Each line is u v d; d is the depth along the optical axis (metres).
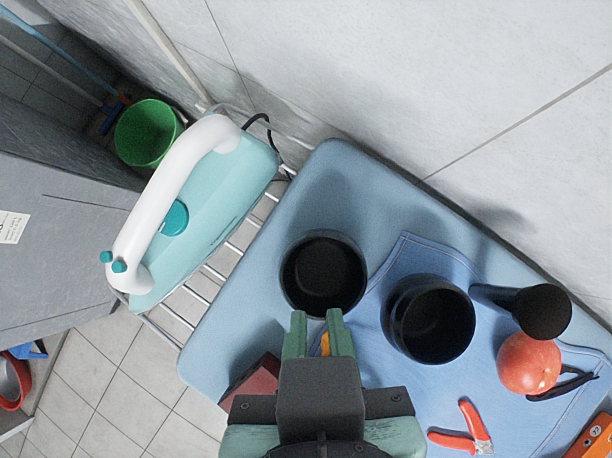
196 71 0.570
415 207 0.384
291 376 0.121
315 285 0.377
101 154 1.059
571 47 0.112
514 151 0.222
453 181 0.351
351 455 0.090
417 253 0.376
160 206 0.278
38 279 0.674
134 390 1.212
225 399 0.326
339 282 0.376
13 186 0.483
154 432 1.191
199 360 0.383
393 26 0.187
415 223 0.383
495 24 0.134
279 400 0.108
